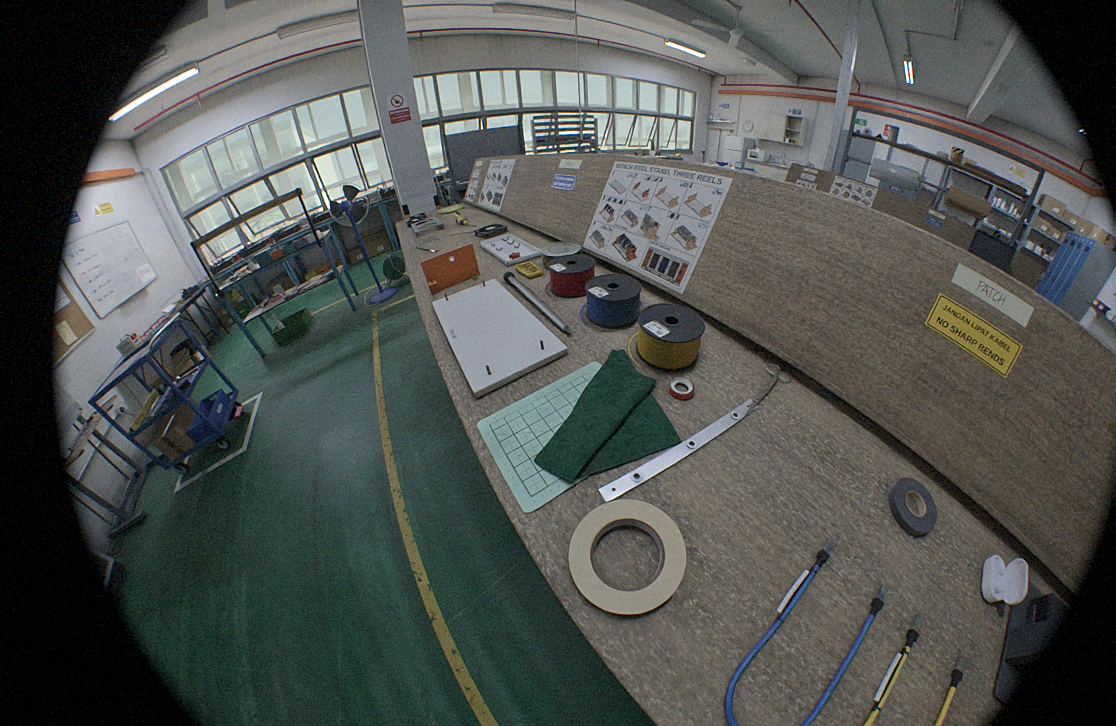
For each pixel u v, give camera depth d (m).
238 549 0.718
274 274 3.049
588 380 0.497
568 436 0.403
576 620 0.236
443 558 0.899
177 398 0.827
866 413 0.373
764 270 0.519
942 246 0.272
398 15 1.185
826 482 0.325
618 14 2.674
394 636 0.652
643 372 0.511
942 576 0.180
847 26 1.134
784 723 0.129
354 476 1.131
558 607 0.790
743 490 0.336
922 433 0.307
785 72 3.866
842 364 0.417
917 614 0.162
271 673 0.396
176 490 0.808
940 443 0.282
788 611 0.212
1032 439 0.160
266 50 1.185
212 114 1.335
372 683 0.508
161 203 1.319
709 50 3.847
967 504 0.234
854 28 1.103
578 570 0.263
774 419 0.416
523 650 0.676
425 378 1.652
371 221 3.732
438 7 1.883
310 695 0.399
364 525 0.958
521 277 0.821
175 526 0.648
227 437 1.206
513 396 0.478
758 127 5.377
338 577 0.770
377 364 1.768
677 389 0.477
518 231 1.186
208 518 0.770
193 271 2.061
